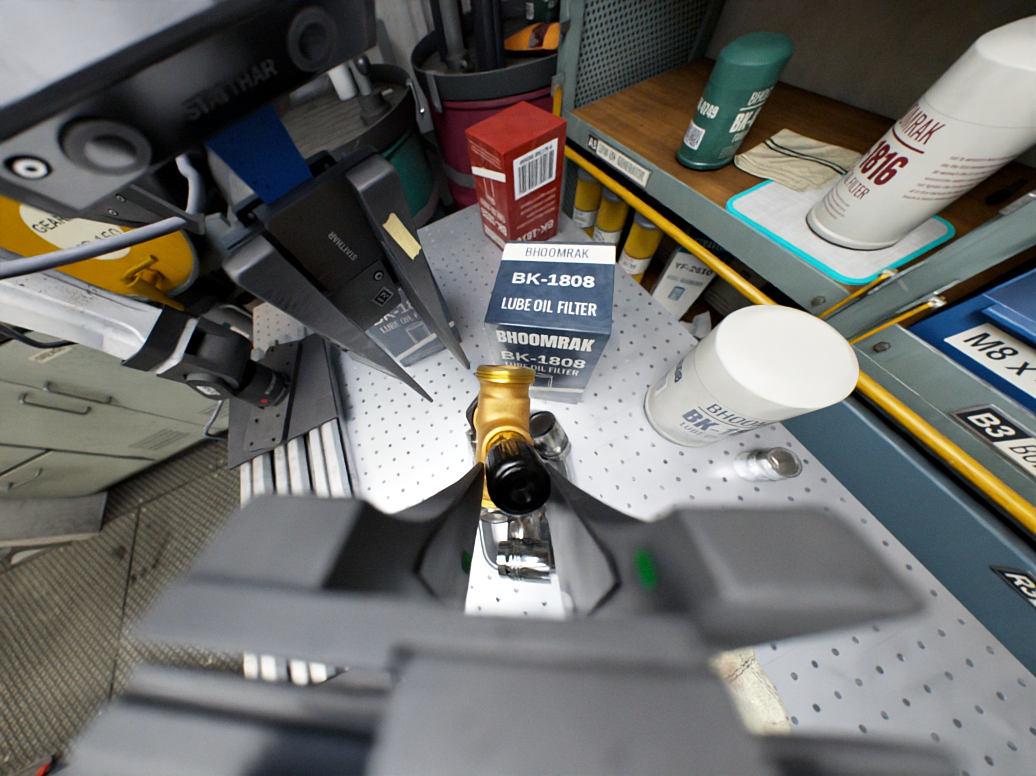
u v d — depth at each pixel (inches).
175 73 2.51
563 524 3.64
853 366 7.70
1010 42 8.08
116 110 2.44
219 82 2.82
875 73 16.86
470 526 4.19
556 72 23.81
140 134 2.69
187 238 24.93
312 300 4.79
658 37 22.10
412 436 16.32
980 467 10.18
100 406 37.53
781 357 8.02
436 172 50.58
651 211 18.90
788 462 11.26
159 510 52.88
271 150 3.73
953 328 10.11
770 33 13.37
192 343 11.92
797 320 8.42
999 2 12.82
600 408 15.14
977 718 8.57
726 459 13.05
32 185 2.46
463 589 3.78
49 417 35.62
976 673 8.97
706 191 16.84
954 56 14.39
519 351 11.13
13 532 43.76
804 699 9.43
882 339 11.69
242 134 3.45
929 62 15.11
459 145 30.80
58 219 20.85
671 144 19.40
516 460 4.41
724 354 8.68
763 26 20.27
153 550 49.54
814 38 18.39
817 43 18.37
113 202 5.31
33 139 2.23
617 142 19.79
